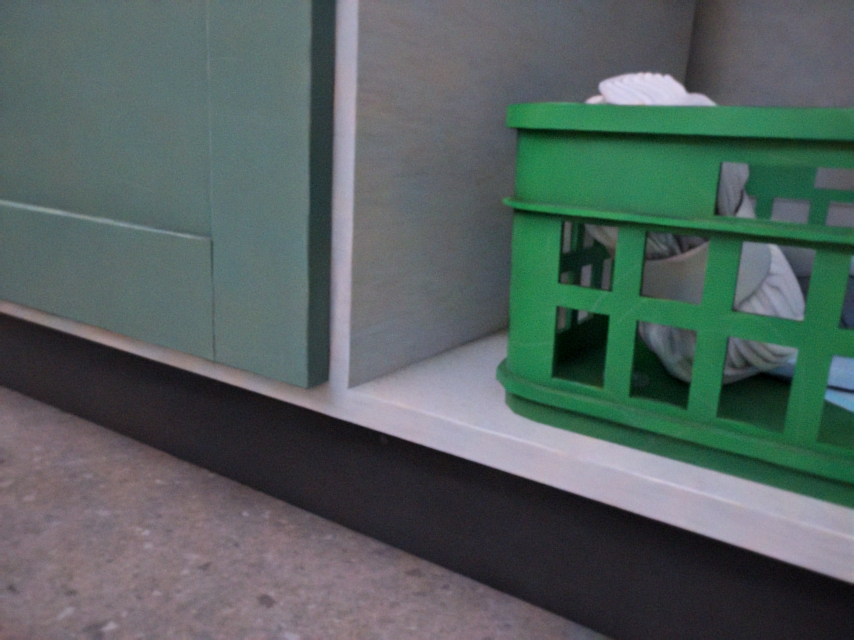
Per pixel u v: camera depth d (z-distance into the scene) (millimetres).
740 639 351
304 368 381
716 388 309
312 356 382
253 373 431
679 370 405
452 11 412
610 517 376
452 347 480
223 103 379
